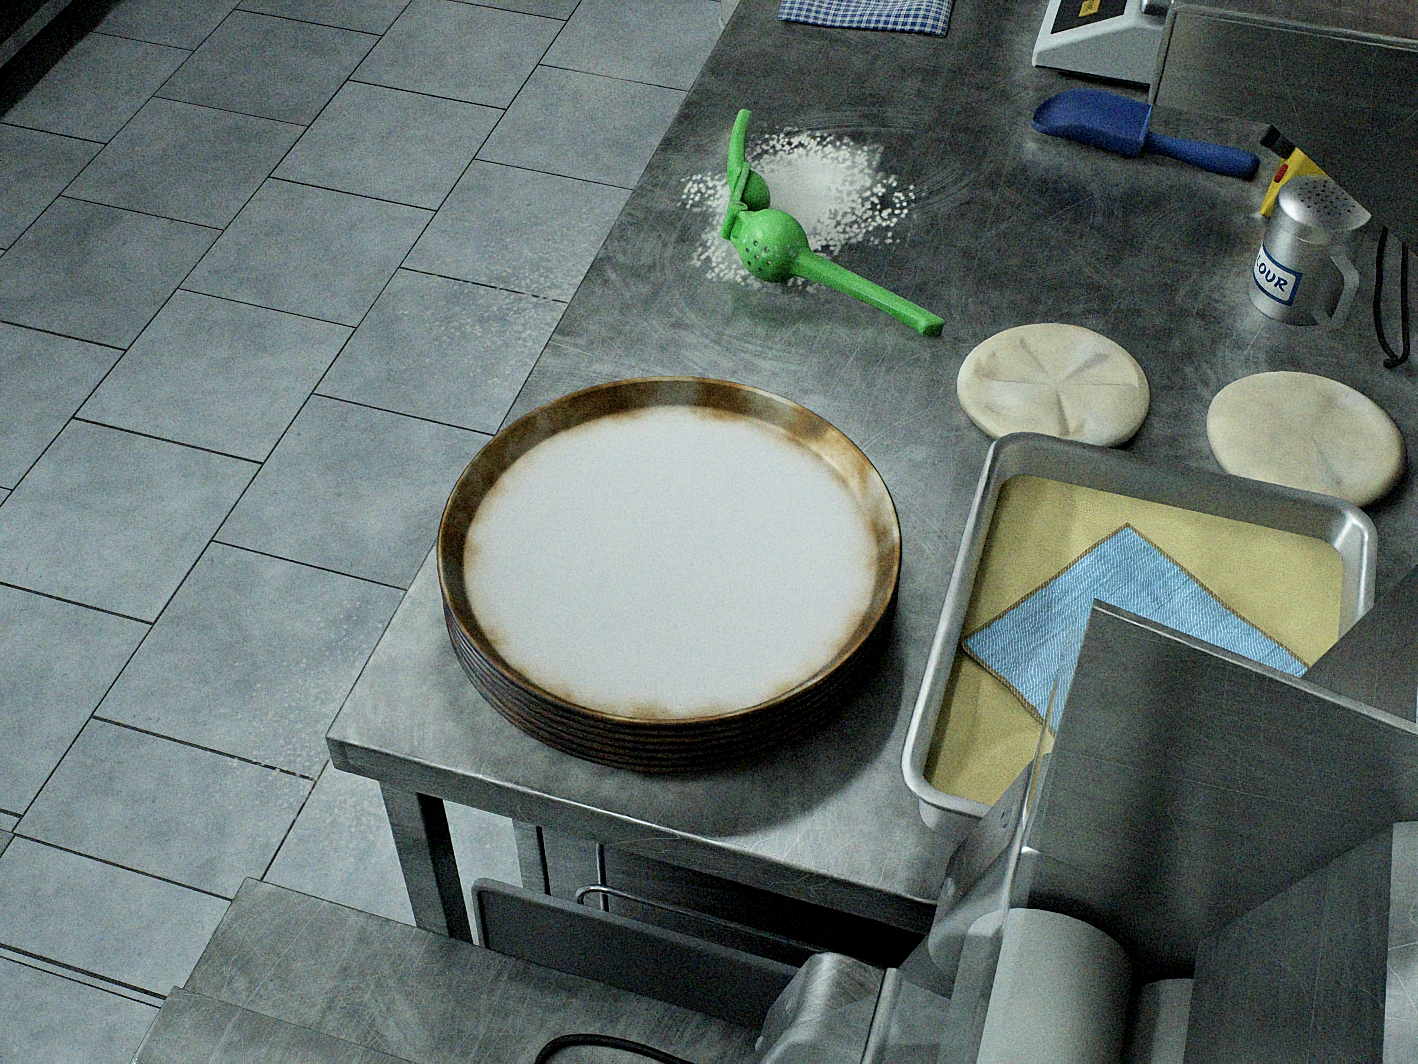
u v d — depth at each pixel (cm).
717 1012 137.4
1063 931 56.9
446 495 244.9
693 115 154.3
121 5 335.6
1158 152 148.1
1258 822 50.3
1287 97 56.3
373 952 117.2
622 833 104.9
